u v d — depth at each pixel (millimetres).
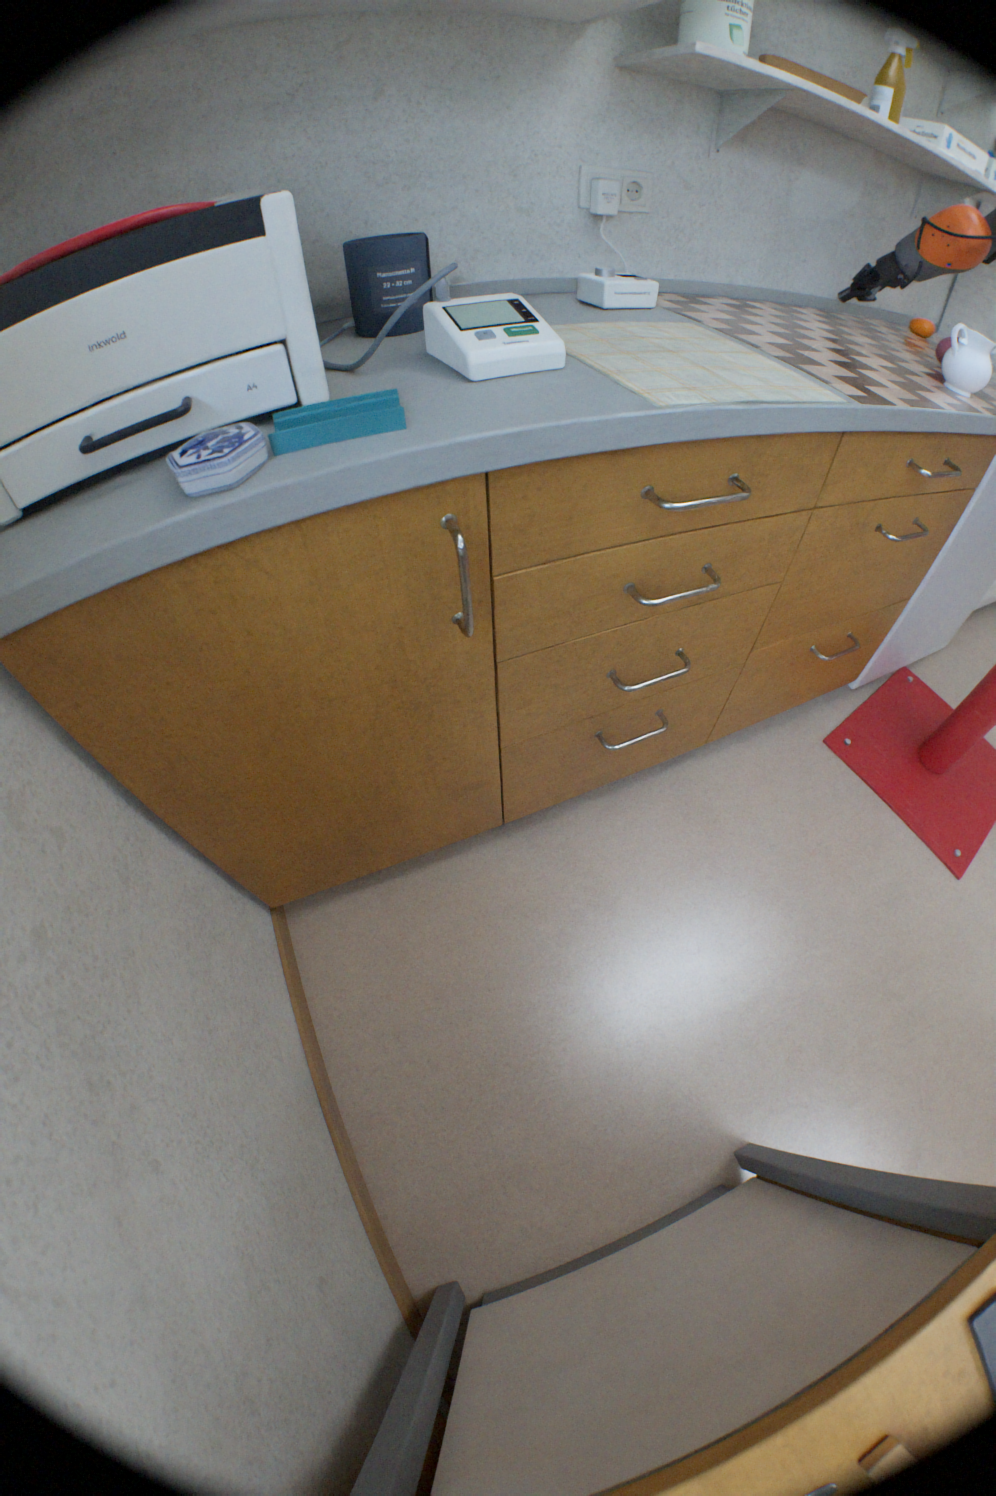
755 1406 216
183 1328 241
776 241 801
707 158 629
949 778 1232
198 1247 327
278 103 397
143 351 324
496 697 748
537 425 412
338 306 677
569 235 715
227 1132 492
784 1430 143
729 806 1211
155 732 523
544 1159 804
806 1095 844
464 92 463
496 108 497
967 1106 780
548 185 629
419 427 410
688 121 562
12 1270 151
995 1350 139
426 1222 734
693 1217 673
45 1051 293
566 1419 278
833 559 795
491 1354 445
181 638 453
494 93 475
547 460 470
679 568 669
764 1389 232
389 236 551
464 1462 237
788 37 412
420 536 485
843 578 857
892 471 664
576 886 1107
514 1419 296
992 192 557
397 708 668
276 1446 209
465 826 1014
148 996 477
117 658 433
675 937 1041
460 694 698
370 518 447
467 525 496
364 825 861
